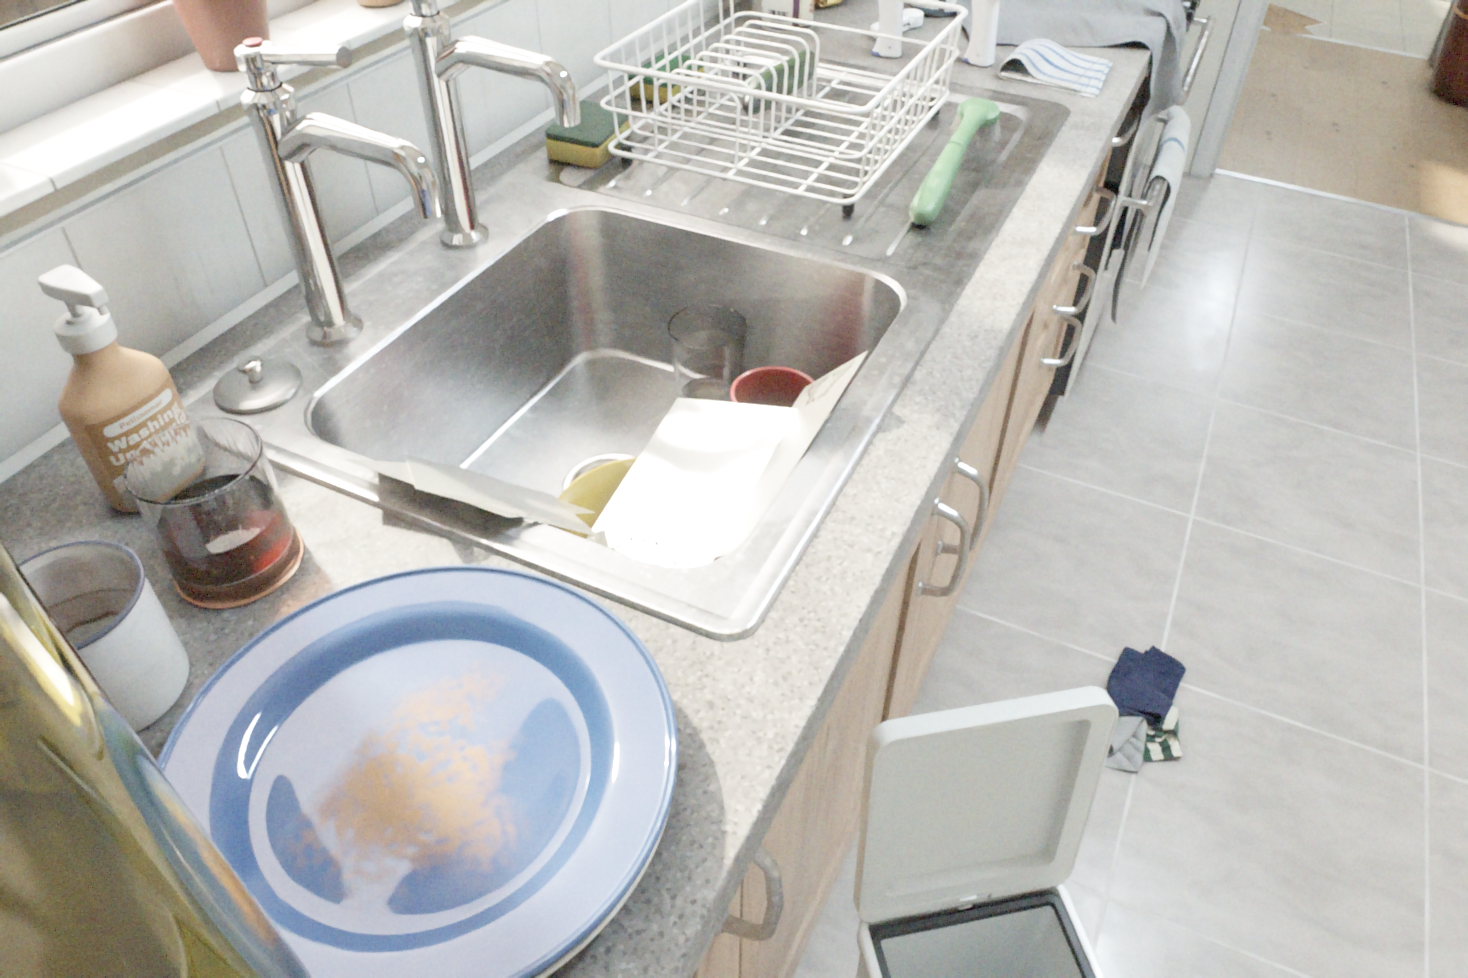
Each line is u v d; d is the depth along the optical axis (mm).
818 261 961
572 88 821
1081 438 2210
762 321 1026
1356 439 2223
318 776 528
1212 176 3199
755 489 809
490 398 1002
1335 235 2928
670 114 1095
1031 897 1065
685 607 636
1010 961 1167
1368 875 1464
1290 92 3768
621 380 1093
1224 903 1434
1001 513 2031
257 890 475
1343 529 2009
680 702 587
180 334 833
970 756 940
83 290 591
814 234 1006
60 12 763
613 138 1112
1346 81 3879
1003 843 1031
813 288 979
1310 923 1411
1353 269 2782
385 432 878
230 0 781
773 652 615
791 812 896
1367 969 1361
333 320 837
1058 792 1000
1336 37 4276
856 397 800
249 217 861
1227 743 1635
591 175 1089
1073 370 2082
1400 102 3735
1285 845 1501
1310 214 3023
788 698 590
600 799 511
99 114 759
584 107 1137
